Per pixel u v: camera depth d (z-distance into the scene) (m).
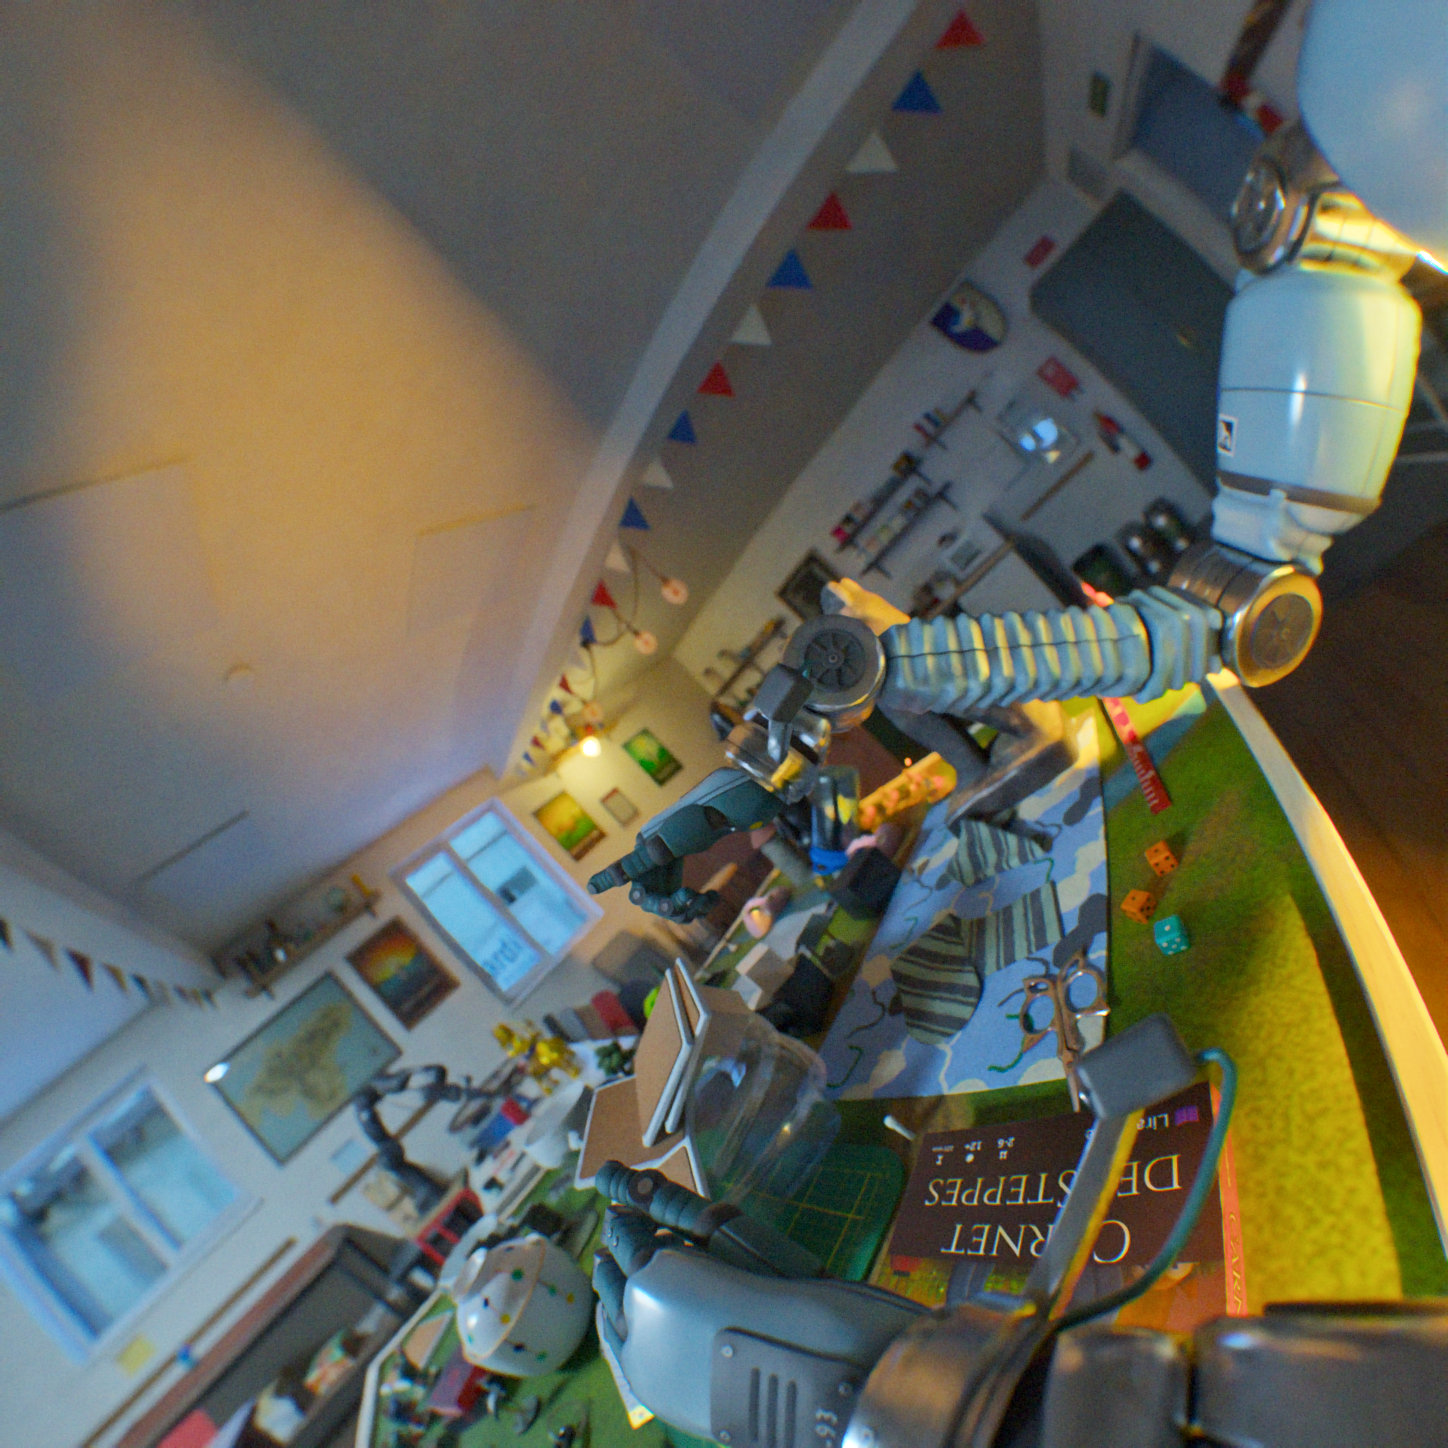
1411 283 0.555
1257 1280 0.082
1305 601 0.235
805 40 0.804
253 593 1.201
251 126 0.376
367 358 0.968
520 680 3.232
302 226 0.588
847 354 2.941
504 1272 0.263
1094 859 0.349
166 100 0.260
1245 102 0.691
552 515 2.241
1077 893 0.337
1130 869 0.311
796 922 0.766
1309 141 0.097
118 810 1.143
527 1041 1.568
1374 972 0.119
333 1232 1.738
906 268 2.396
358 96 0.450
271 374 0.793
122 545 0.730
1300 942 0.164
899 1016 0.392
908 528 4.068
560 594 2.654
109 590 0.760
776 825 0.854
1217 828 0.263
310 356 0.839
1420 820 0.624
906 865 0.649
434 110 0.560
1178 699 0.402
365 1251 1.832
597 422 1.926
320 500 1.189
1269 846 0.217
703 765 5.489
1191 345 2.041
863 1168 0.271
